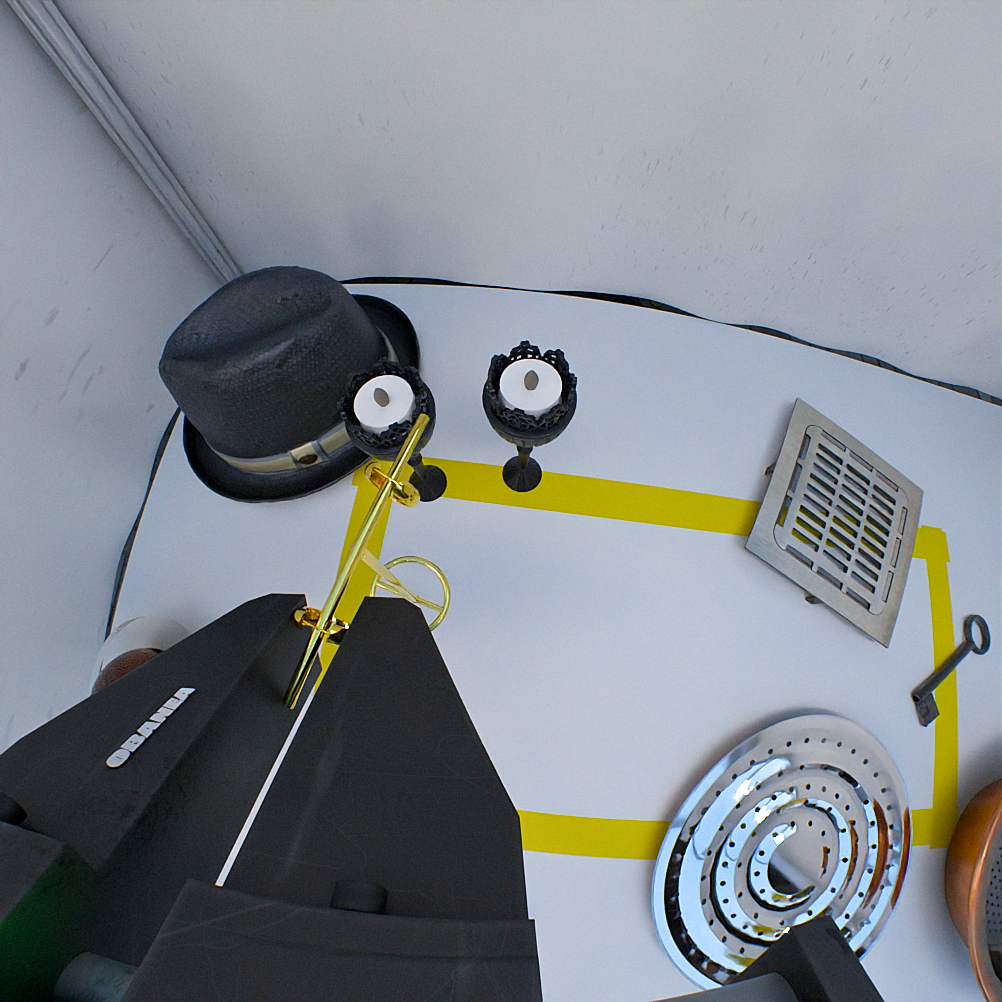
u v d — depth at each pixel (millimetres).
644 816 253
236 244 380
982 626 264
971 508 307
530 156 259
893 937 193
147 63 186
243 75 201
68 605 272
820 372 365
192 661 66
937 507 310
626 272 369
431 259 392
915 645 272
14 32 134
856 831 219
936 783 230
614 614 304
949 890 190
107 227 246
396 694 63
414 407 217
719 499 327
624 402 360
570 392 205
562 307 398
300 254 388
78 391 266
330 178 299
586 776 267
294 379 272
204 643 72
